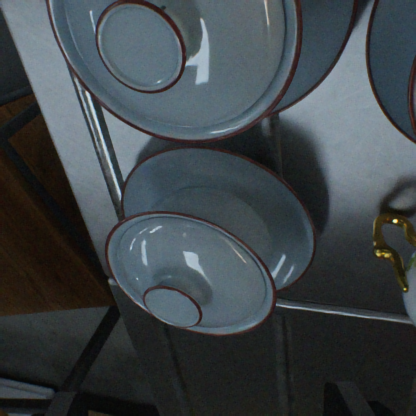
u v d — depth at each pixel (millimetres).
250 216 265
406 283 235
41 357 2409
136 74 171
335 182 277
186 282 252
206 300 259
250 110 191
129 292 296
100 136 300
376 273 313
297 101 227
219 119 193
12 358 2510
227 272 245
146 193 312
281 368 407
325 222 298
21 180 916
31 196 930
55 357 2366
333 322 355
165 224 245
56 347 2296
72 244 999
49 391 2533
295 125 261
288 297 351
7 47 1287
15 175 906
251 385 442
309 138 264
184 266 248
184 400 491
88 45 186
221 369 439
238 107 187
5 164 891
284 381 418
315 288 337
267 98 184
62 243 990
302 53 222
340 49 206
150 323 423
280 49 170
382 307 331
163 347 438
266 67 173
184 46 157
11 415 2431
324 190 283
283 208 286
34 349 2374
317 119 255
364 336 355
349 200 282
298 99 227
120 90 195
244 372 432
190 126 201
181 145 291
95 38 166
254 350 406
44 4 257
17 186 916
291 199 273
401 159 256
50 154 1142
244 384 445
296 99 228
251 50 167
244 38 164
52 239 991
